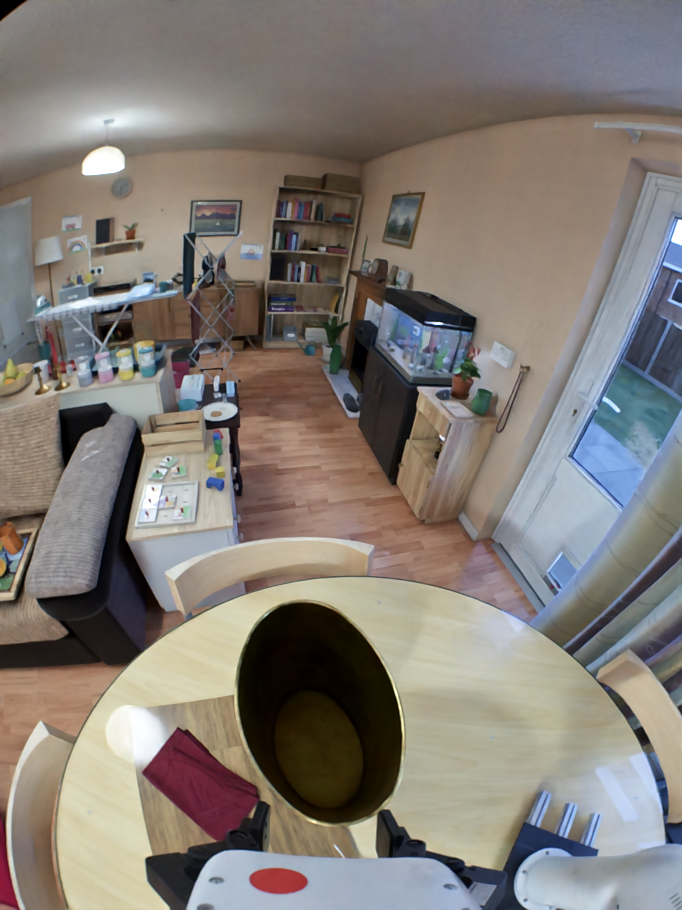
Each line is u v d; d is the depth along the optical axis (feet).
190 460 4.508
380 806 0.857
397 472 7.480
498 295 5.315
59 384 3.641
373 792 1.157
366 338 9.311
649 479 3.305
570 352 4.495
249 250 10.379
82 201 6.095
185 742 1.513
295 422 8.782
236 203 8.926
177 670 1.849
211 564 2.482
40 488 3.102
